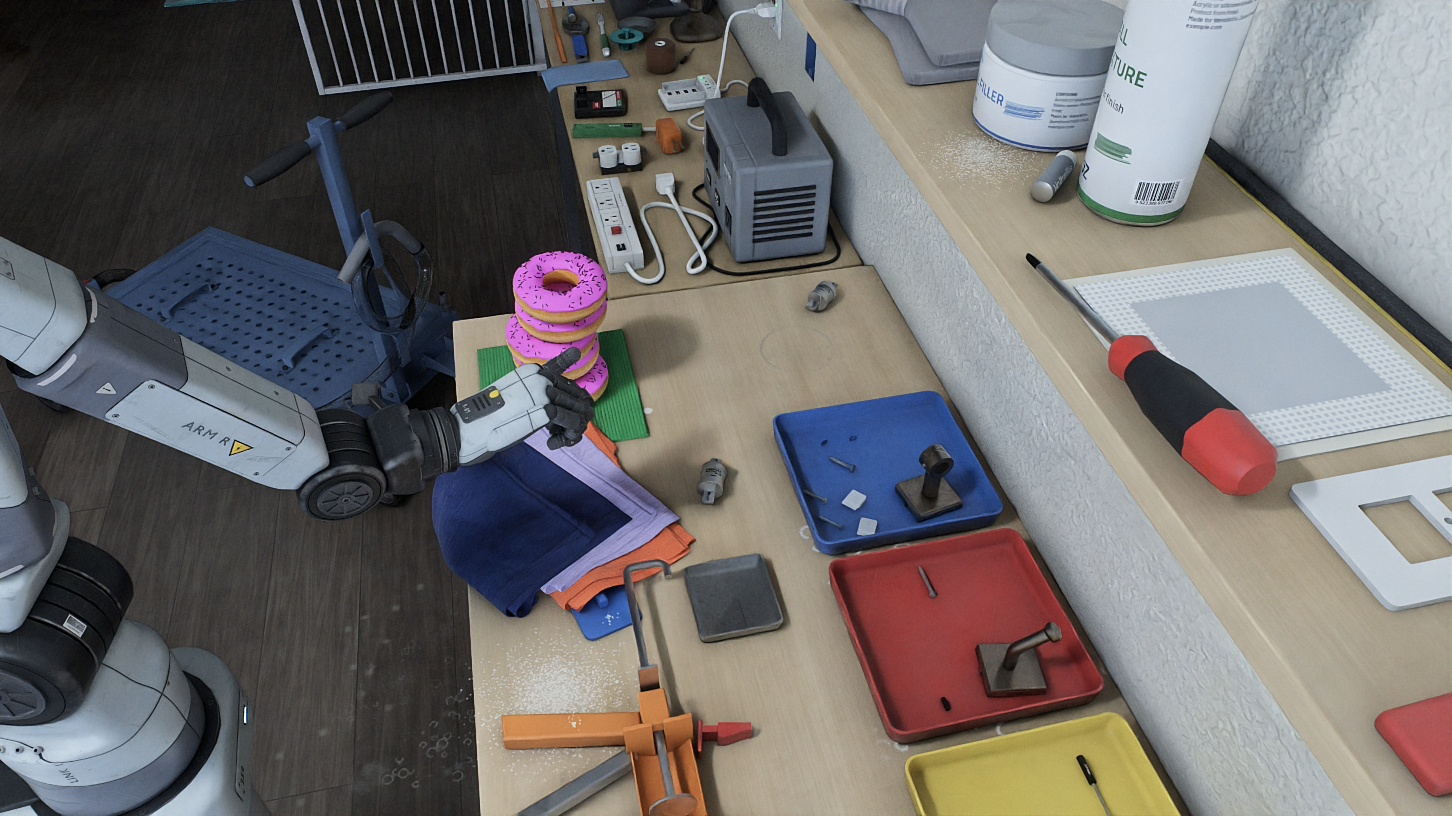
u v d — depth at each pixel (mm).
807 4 884
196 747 933
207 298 2447
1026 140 692
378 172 3221
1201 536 450
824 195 1434
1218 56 555
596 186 1589
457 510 1093
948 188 663
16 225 2995
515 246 2924
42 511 733
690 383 1270
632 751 885
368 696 1865
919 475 1153
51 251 2899
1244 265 597
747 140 1435
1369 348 542
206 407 724
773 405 1241
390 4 4201
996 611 1018
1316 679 398
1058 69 655
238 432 754
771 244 1470
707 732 907
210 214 3041
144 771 881
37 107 3533
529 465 1138
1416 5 541
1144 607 894
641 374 1282
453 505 1101
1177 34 549
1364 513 460
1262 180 673
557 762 902
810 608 1023
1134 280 586
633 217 1582
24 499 695
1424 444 493
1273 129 656
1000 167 683
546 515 1077
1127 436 496
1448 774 358
